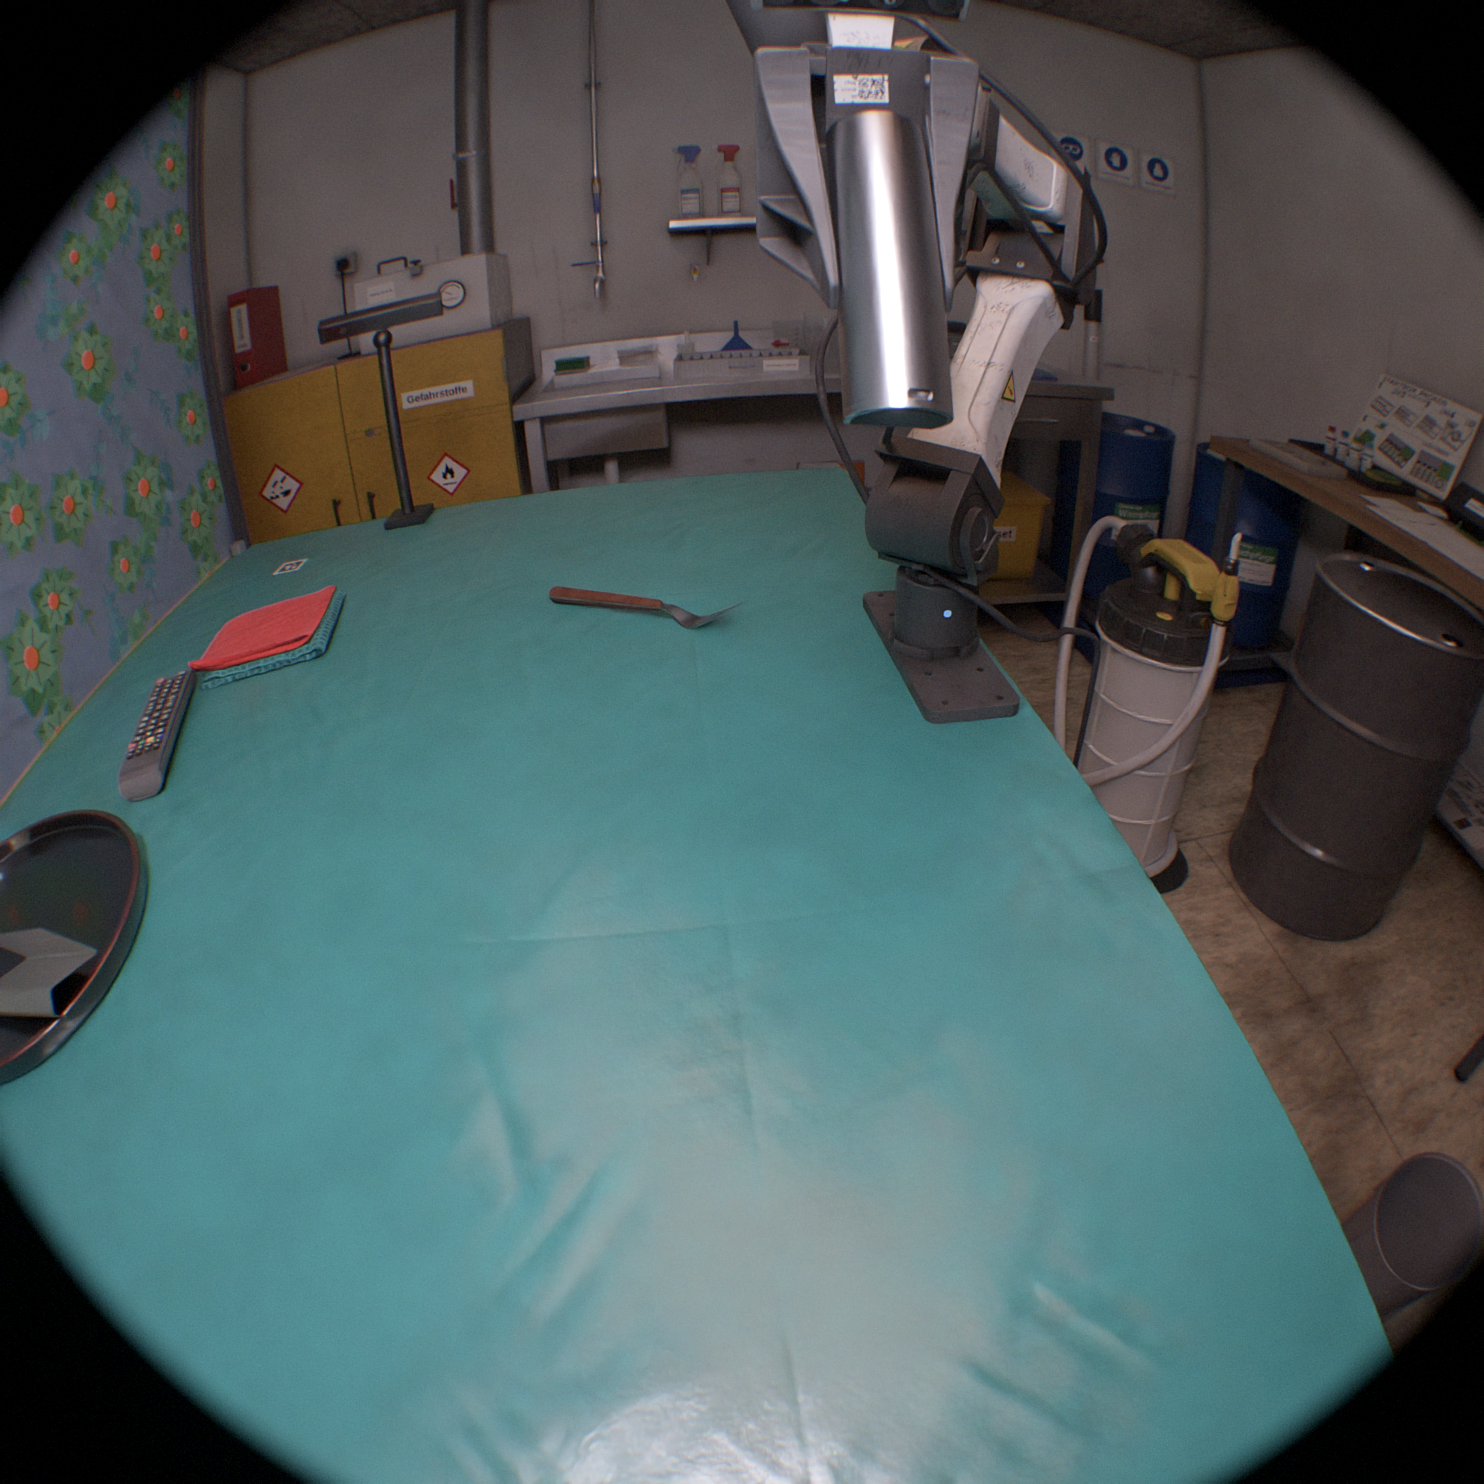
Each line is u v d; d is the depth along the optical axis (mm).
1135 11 1469
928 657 586
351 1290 217
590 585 756
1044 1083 304
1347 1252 200
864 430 2577
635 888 415
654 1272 240
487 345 1780
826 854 434
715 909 402
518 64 1672
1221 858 1661
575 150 1896
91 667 638
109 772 514
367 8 1266
